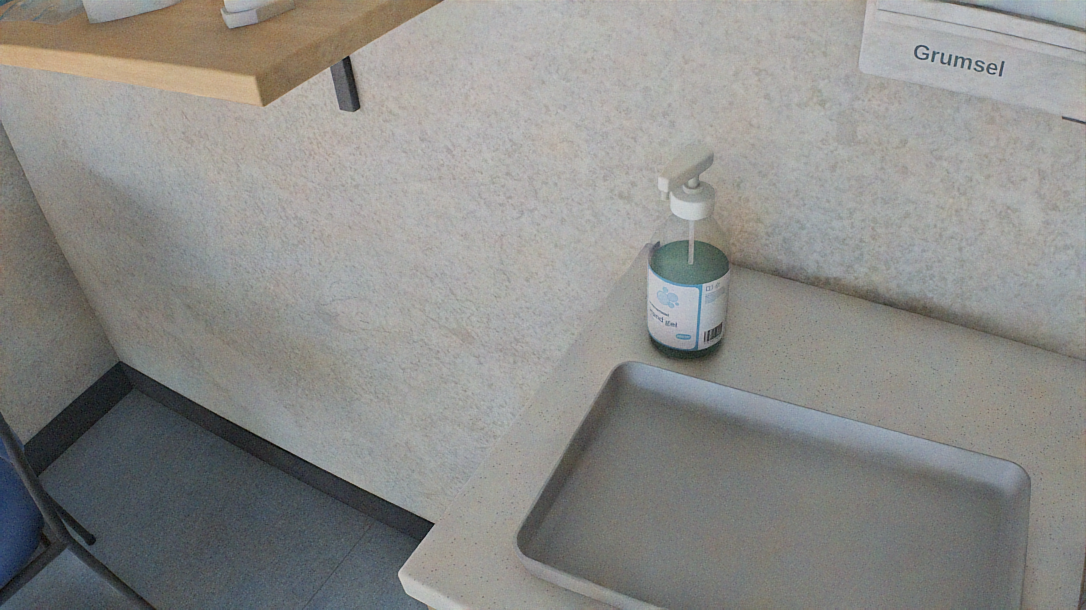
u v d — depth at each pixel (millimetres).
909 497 534
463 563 529
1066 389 598
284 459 1688
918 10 465
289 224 1116
